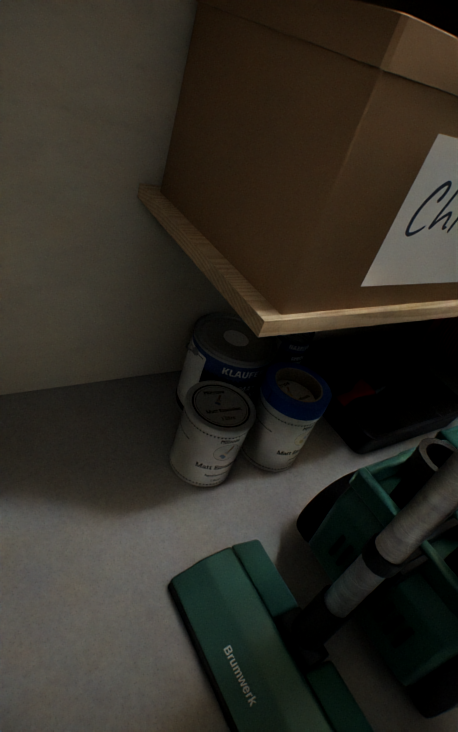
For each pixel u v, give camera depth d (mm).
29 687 477
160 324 838
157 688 508
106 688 495
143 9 514
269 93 434
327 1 363
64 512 638
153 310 808
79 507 650
